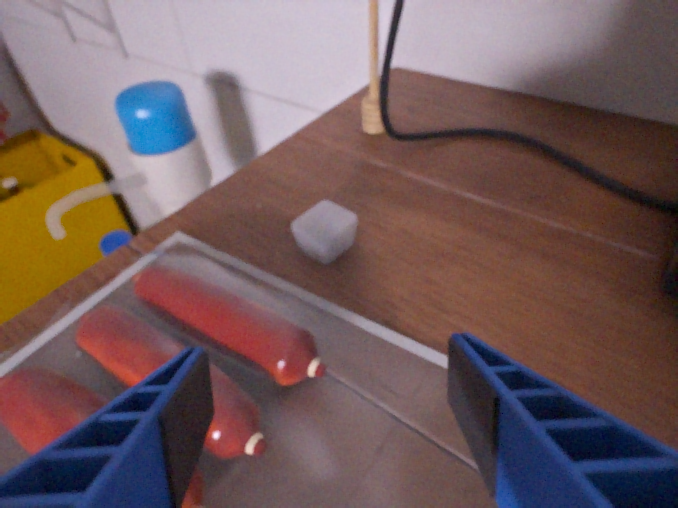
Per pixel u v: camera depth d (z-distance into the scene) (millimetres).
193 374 96
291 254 293
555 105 404
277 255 293
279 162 372
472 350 97
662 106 368
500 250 281
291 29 554
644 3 338
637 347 226
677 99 359
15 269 1084
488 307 251
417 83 457
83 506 55
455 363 103
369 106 377
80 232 1174
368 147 378
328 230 307
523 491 71
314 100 600
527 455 69
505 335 237
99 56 885
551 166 339
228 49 645
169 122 525
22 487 64
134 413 78
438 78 461
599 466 59
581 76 390
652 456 62
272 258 292
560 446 68
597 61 377
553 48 391
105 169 1225
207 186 600
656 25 341
